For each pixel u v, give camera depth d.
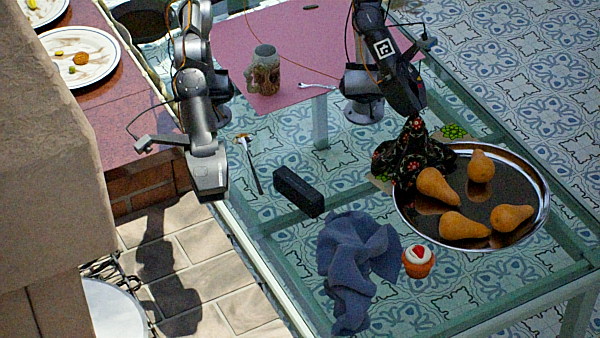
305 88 2.929
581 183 3.765
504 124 2.815
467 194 2.632
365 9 2.520
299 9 3.191
